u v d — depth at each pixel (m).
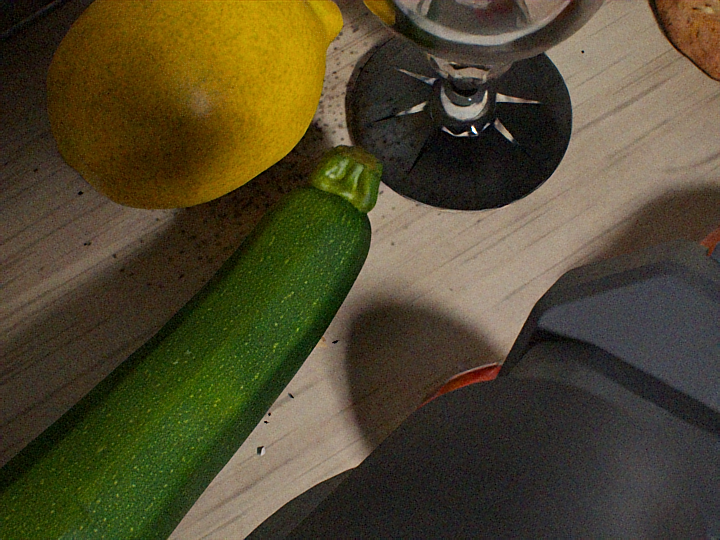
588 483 0.148
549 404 0.164
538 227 0.604
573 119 0.621
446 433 0.154
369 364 0.583
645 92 0.626
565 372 0.267
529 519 0.135
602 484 0.150
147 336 0.586
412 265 0.598
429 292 0.594
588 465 0.152
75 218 0.604
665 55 0.632
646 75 0.629
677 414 0.271
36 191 0.608
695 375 0.282
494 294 0.594
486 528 0.131
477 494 0.137
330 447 0.571
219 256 0.598
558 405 0.164
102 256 0.598
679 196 0.609
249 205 0.606
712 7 0.628
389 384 0.580
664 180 0.612
